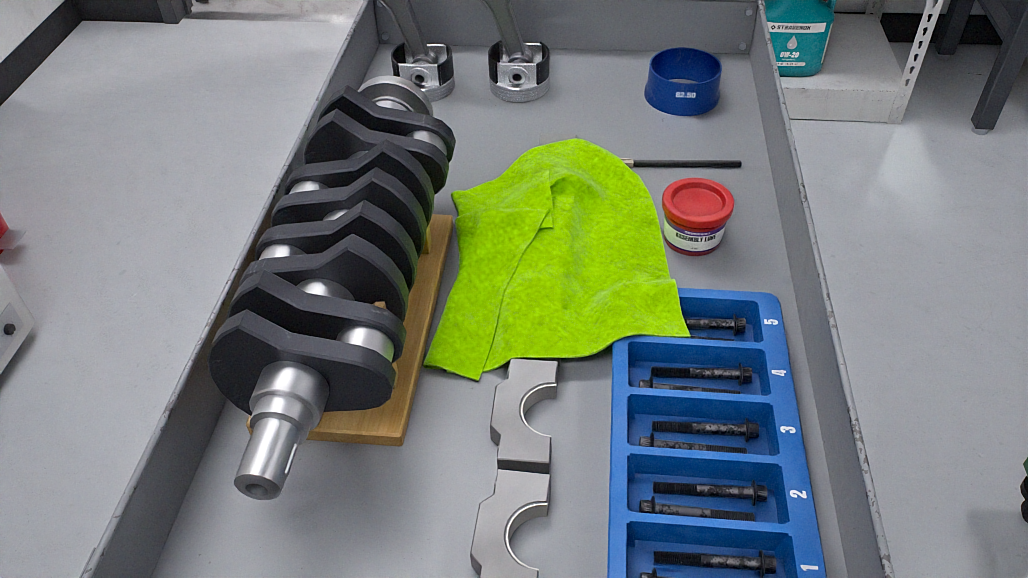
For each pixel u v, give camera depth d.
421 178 0.800
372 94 0.905
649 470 0.710
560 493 0.708
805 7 2.278
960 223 2.108
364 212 0.717
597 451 0.737
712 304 0.827
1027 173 2.243
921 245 2.054
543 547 0.674
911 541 1.504
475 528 0.663
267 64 2.752
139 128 2.506
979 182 2.222
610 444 0.707
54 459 1.677
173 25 2.960
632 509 0.689
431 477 0.723
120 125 2.520
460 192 0.985
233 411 0.779
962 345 1.825
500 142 1.071
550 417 0.764
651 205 0.970
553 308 0.829
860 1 2.669
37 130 2.512
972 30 2.693
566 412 0.768
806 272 0.823
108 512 1.589
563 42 1.227
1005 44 2.205
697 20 1.182
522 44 1.135
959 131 2.387
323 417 0.749
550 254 0.881
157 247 2.123
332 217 0.769
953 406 1.711
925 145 2.344
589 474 0.721
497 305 0.847
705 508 0.676
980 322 1.871
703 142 1.059
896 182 2.231
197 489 0.720
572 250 0.894
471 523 0.691
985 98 2.303
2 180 2.340
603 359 0.811
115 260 2.092
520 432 0.727
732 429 0.727
